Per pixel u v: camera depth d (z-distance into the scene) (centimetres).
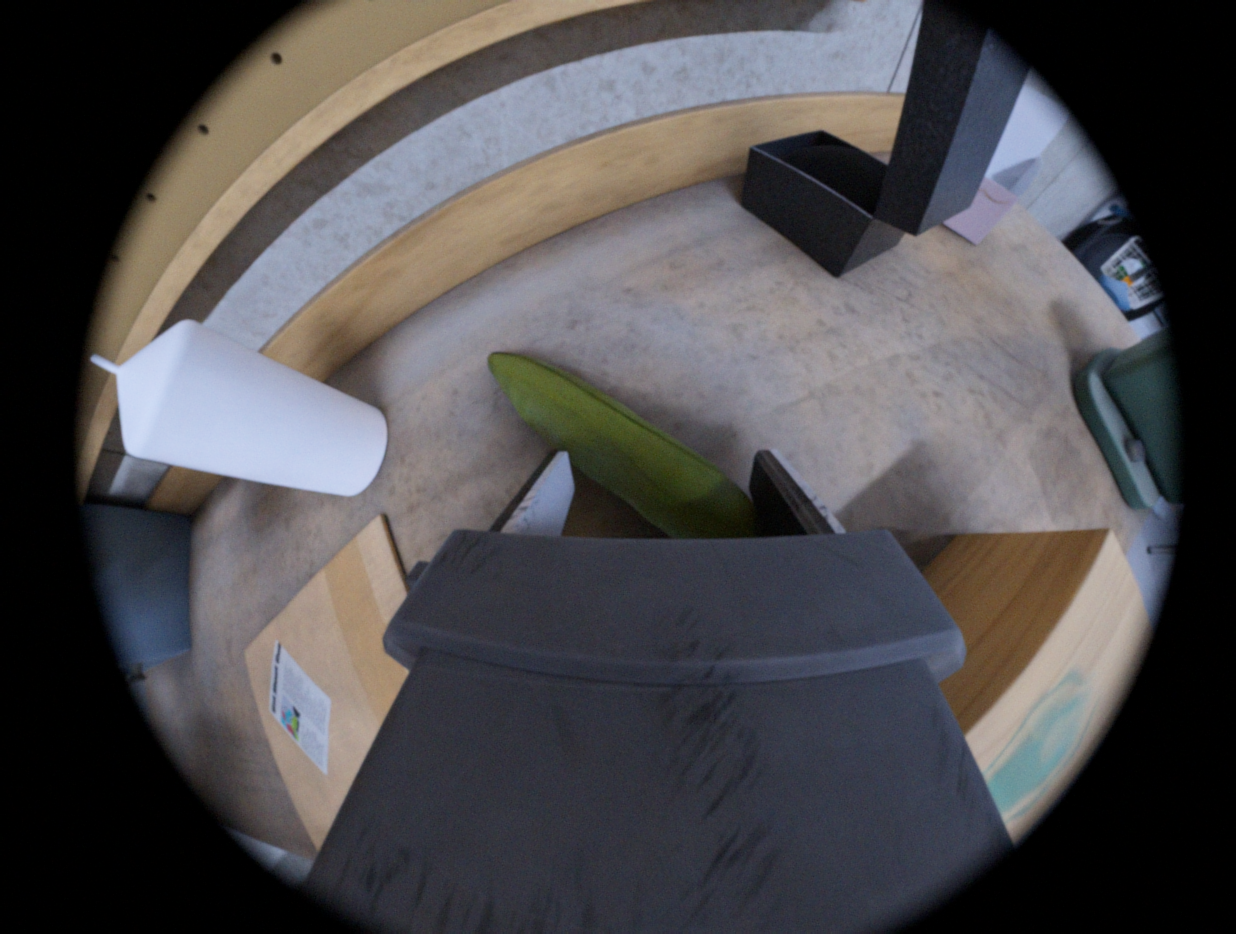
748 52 11.9
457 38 7.0
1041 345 12.2
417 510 15.5
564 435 11.7
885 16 8.8
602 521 13.9
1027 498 10.2
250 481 19.8
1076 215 46.8
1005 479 10.8
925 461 12.1
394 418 17.8
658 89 13.6
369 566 14.5
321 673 12.9
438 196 15.1
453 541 5.2
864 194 11.3
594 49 10.4
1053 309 12.6
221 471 8.5
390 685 12.2
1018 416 11.5
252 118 5.2
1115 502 8.4
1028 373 11.9
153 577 14.6
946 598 8.1
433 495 15.6
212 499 21.0
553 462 10.7
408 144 11.4
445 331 19.3
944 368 13.1
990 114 5.2
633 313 17.0
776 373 14.6
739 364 15.1
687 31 10.3
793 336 15.1
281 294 14.0
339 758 11.0
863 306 15.0
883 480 12.3
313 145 7.8
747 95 14.9
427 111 10.4
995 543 8.1
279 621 14.6
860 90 14.7
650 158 17.0
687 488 9.7
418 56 7.0
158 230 5.4
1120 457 8.1
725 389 14.8
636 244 18.8
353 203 12.5
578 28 9.2
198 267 8.0
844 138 18.0
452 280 19.8
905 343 13.9
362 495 16.5
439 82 9.3
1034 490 10.2
